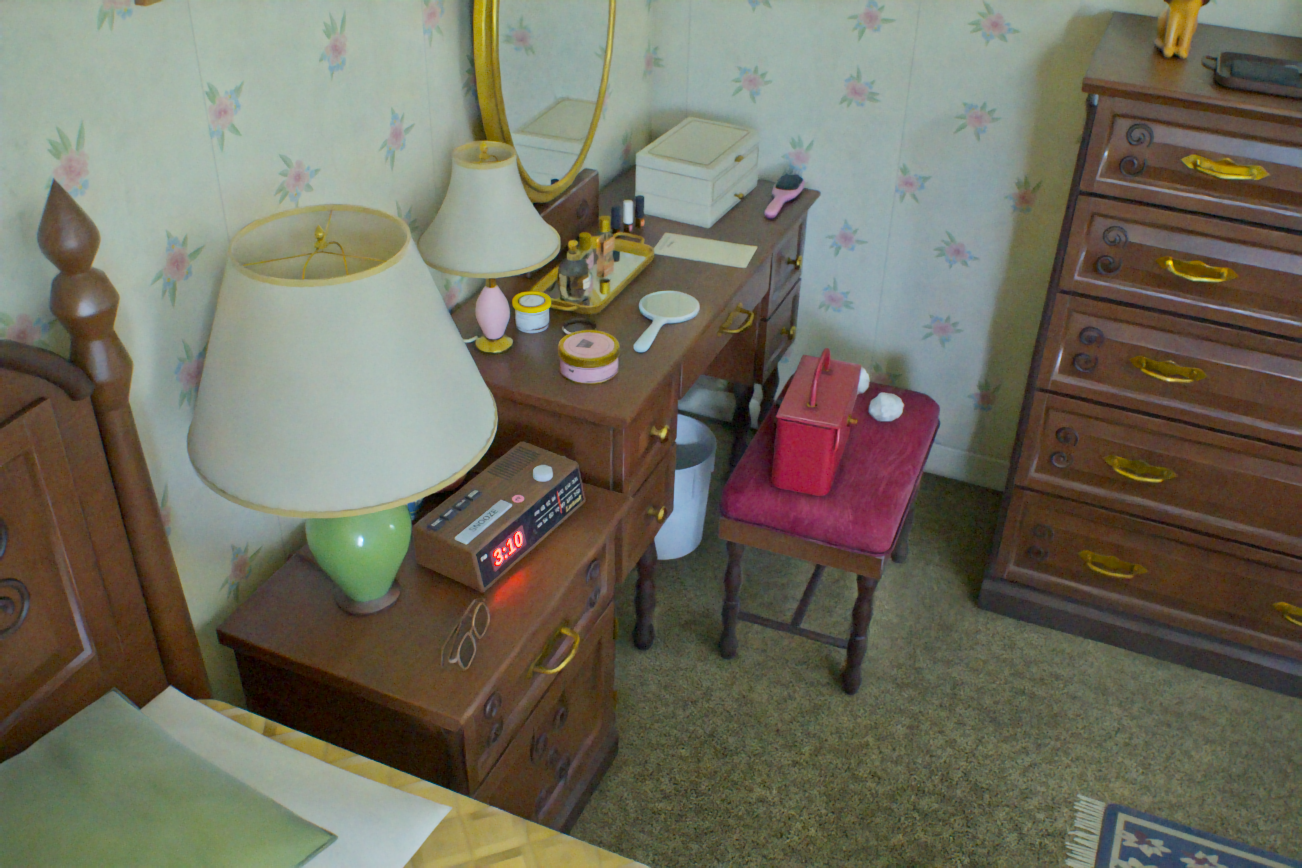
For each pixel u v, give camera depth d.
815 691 2.606
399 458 1.565
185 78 1.606
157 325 1.671
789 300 2.950
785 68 2.877
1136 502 2.541
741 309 2.566
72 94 1.445
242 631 1.823
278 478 1.544
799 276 2.982
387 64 2.009
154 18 1.532
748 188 2.860
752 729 2.515
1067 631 2.765
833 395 2.398
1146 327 2.354
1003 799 2.378
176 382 1.733
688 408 3.475
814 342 3.218
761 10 2.830
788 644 2.721
